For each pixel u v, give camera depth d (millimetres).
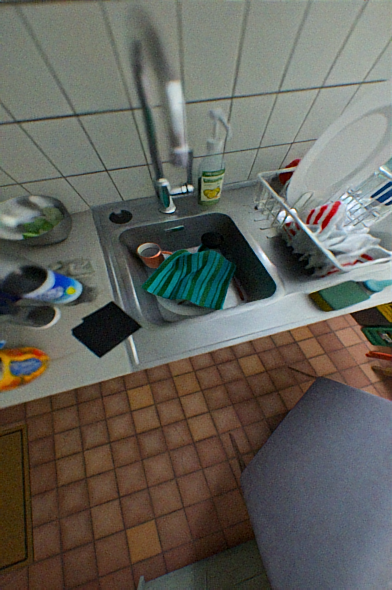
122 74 248
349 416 561
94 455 919
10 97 243
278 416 993
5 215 375
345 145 315
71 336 324
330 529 391
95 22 204
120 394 1034
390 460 416
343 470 459
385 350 1144
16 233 386
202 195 435
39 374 269
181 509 838
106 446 934
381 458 429
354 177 388
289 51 268
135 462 908
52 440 944
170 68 136
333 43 271
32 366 255
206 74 270
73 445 936
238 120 343
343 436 525
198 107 307
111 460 911
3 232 367
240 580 659
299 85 313
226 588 649
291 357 1123
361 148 330
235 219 452
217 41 241
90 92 257
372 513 370
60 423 975
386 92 241
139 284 432
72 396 1029
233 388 1050
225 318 345
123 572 758
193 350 315
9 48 207
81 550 784
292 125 379
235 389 1047
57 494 858
